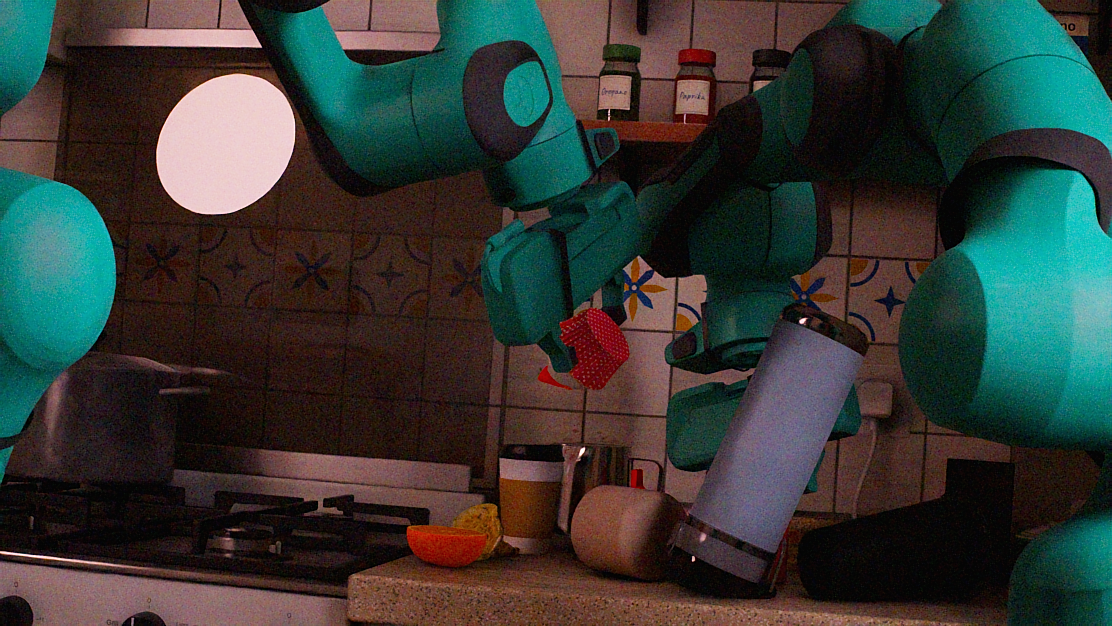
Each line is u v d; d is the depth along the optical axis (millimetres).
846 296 1902
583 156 1338
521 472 1595
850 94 1077
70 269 772
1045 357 802
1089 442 839
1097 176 888
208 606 1385
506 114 1213
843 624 1278
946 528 1381
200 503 1934
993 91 956
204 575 1383
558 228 1358
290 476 1927
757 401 1352
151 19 2054
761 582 1363
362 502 1903
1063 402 810
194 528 1426
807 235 1487
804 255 1497
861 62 1077
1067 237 838
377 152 1244
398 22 2001
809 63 1104
